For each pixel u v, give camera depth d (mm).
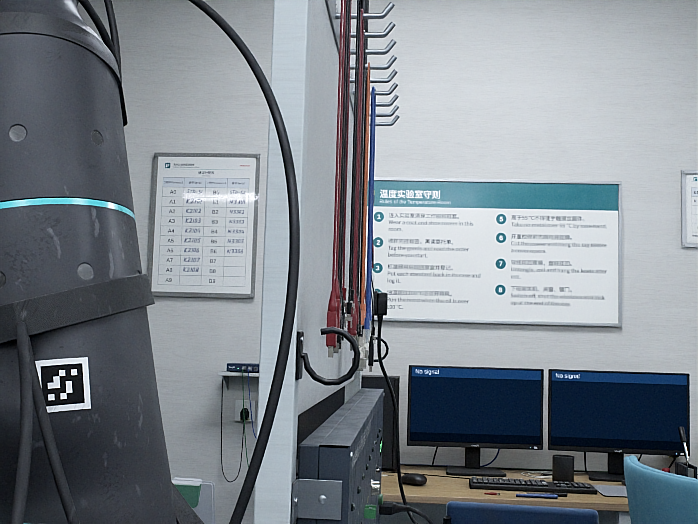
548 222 3623
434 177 3695
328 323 748
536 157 3670
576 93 3684
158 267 3731
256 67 414
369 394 1447
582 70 3692
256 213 3723
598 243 3598
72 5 478
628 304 3579
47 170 405
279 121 395
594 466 3524
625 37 3692
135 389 409
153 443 415
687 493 1297
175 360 3702
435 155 3704
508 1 3748
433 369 3403
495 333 3609
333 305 750
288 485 686
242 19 3832
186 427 3669
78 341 392
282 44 723
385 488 2955
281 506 685
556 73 3700
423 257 3649
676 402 3299
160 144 3803
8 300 387
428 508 3496
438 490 2945
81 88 428
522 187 3646
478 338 3612
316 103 908
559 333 3589
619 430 3323
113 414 395
